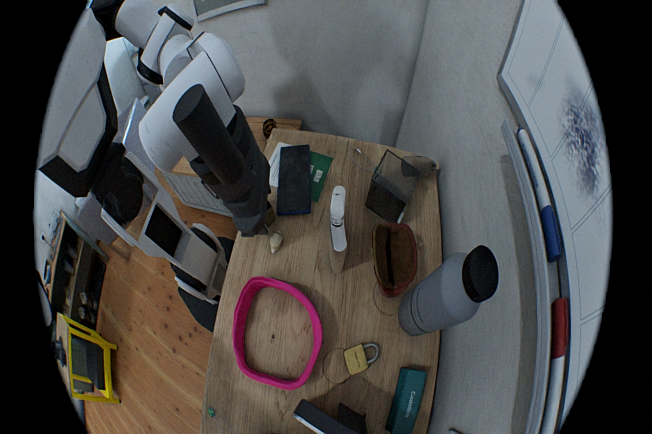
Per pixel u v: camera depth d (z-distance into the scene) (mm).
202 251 612
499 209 234
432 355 322
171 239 536
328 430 189
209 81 158
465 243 334
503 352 165
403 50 719
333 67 871
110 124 240
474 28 259
